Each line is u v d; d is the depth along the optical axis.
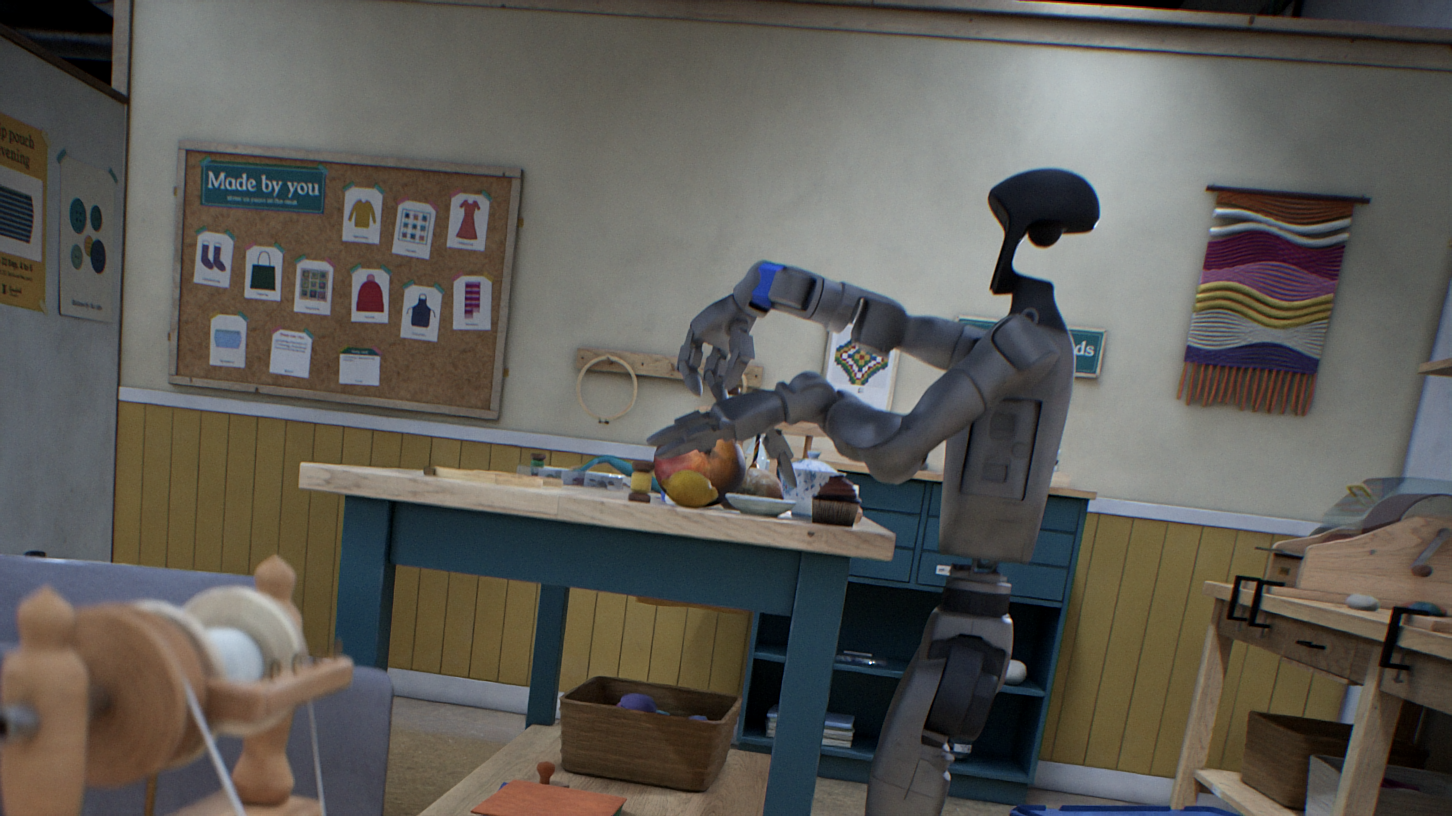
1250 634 3.767
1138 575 4.678
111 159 3.785
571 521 1.855
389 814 3.552
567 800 2.643
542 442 4.939
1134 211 4.455
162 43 4.896
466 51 4.718
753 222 4.669
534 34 4.668
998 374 1.668
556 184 4.758
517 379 4.922
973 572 1.871
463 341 4.913
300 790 1.114
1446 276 4.336
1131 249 4.480
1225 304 4.436
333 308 4.971
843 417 1.762
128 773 0.626
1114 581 4.696
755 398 1.808
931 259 4.594
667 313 4.782
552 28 4.654
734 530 1.818
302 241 4.940
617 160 4.705
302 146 4.884
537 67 4.688
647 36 4.606
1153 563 4.662
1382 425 4.457
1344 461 4.499
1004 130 4.473
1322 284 4.380
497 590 5.089
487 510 1.872
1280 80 4.304
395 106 4.799
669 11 4.570
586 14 4.625
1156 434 4.583
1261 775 3.889
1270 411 4.488
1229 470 4.567
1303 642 3.265
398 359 4.968
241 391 5.092
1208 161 4.387
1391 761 3.627
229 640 0.730
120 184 3.849
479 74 4.727
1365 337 4.412
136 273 5.089
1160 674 4.733
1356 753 2.926
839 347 4.685
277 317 5.015
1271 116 4.329
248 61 4.856
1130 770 4.818
